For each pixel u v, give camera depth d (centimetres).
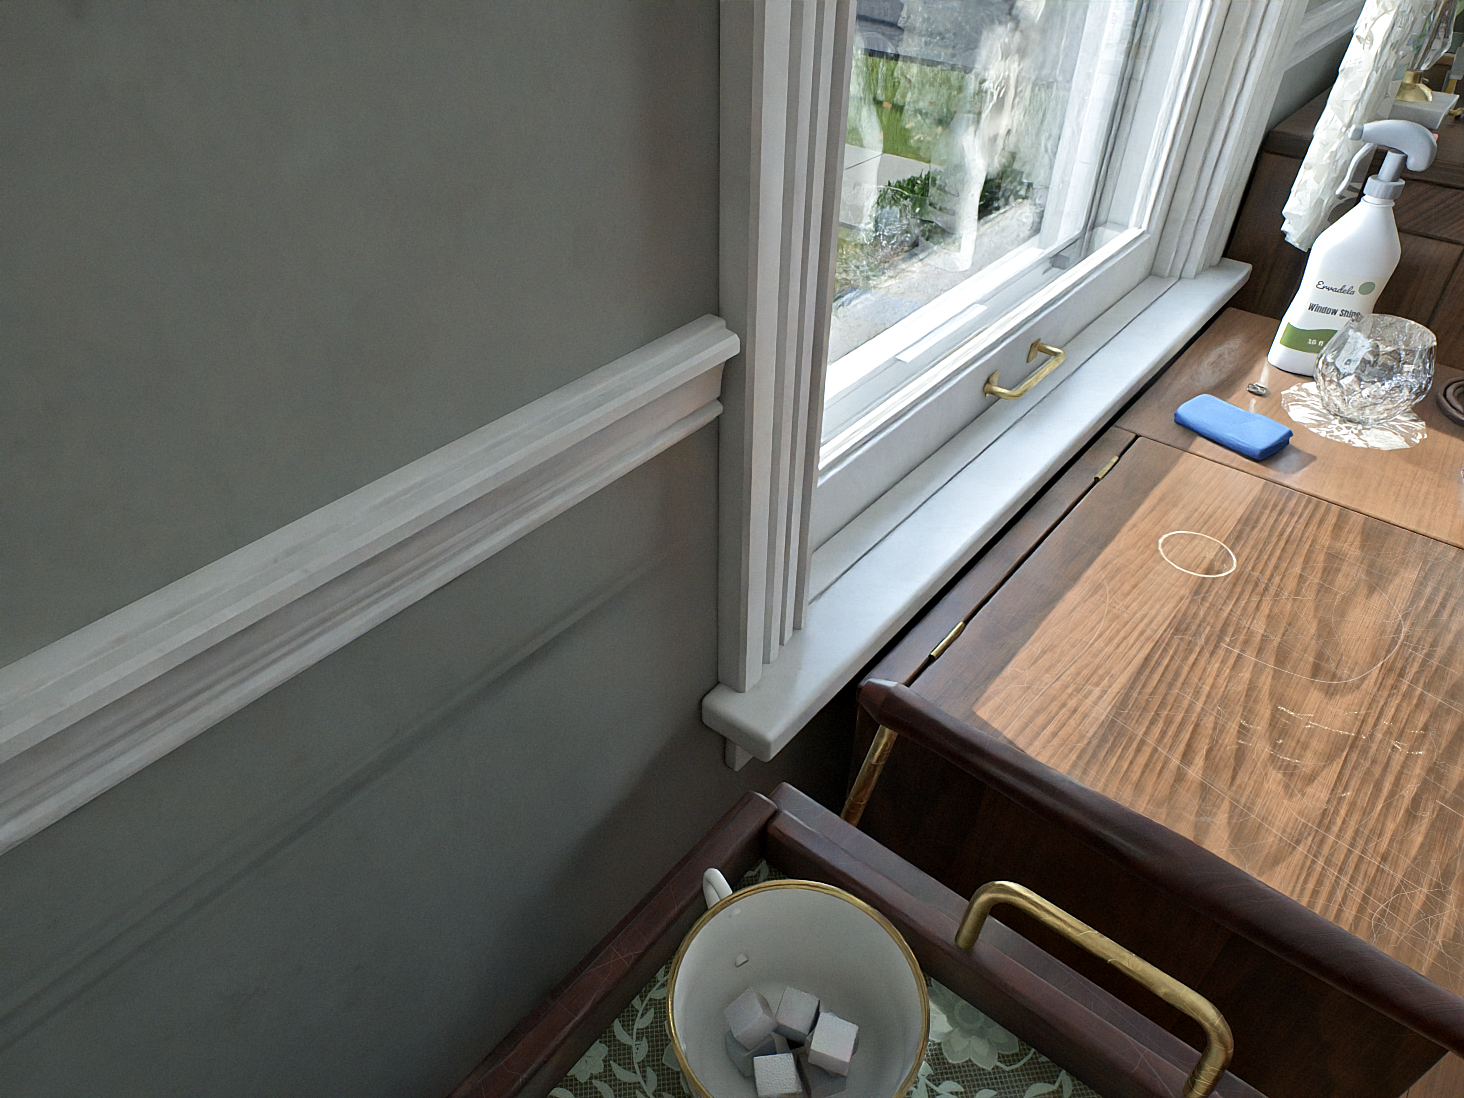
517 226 39.5
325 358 35.1
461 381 40.5
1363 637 79.1
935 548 83.6
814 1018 39.1
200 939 41.8
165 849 38.4
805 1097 38.5
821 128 50.5
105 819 35.7
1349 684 74.9
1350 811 65.5
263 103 29.8
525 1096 37.7
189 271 30.2
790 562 68.7
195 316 30.9
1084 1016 39.5
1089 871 68.7
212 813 39.5
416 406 39.2
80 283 27.9
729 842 45.7
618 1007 41.6
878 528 85.7
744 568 62.5
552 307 42.8
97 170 27.1
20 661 30.9
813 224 53.5
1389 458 100.6
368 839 47.7
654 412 50.1
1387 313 130.1
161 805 37.4
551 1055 38.2
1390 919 59.3
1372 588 84.0
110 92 26.6
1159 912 66.2
